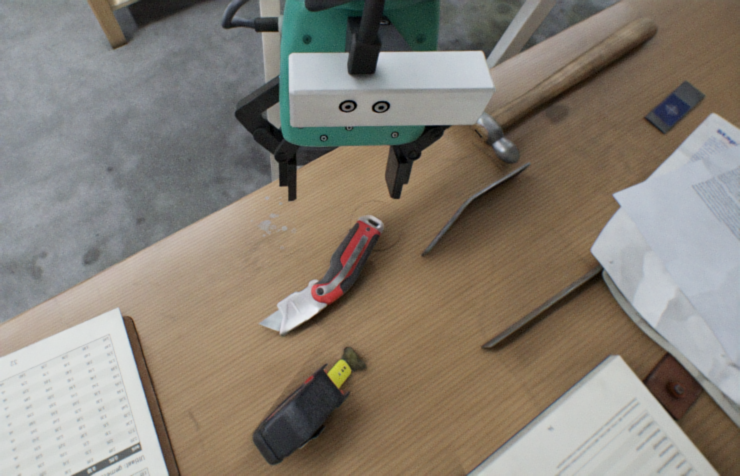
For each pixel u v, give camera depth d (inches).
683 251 18.49
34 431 15.37
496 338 16.76
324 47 9.93
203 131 60.39
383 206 19.10
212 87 63.11
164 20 67.41
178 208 56.10
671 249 18.51
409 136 11.70
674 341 16.93
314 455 15.50
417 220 18.91
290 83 7.35
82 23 66.72
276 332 17.01
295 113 7.65
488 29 68.70
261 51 65.77
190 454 15.39
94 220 55.17
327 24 9.61
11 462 15.00
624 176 20.01
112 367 16.21
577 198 19.52
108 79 63.09
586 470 15.14
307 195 19.18
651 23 22.26
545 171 19.98
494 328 17.31
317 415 13.70
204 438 15.59
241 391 16.19
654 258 18.36
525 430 15.75
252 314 17.23
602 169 20.11
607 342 17.25
